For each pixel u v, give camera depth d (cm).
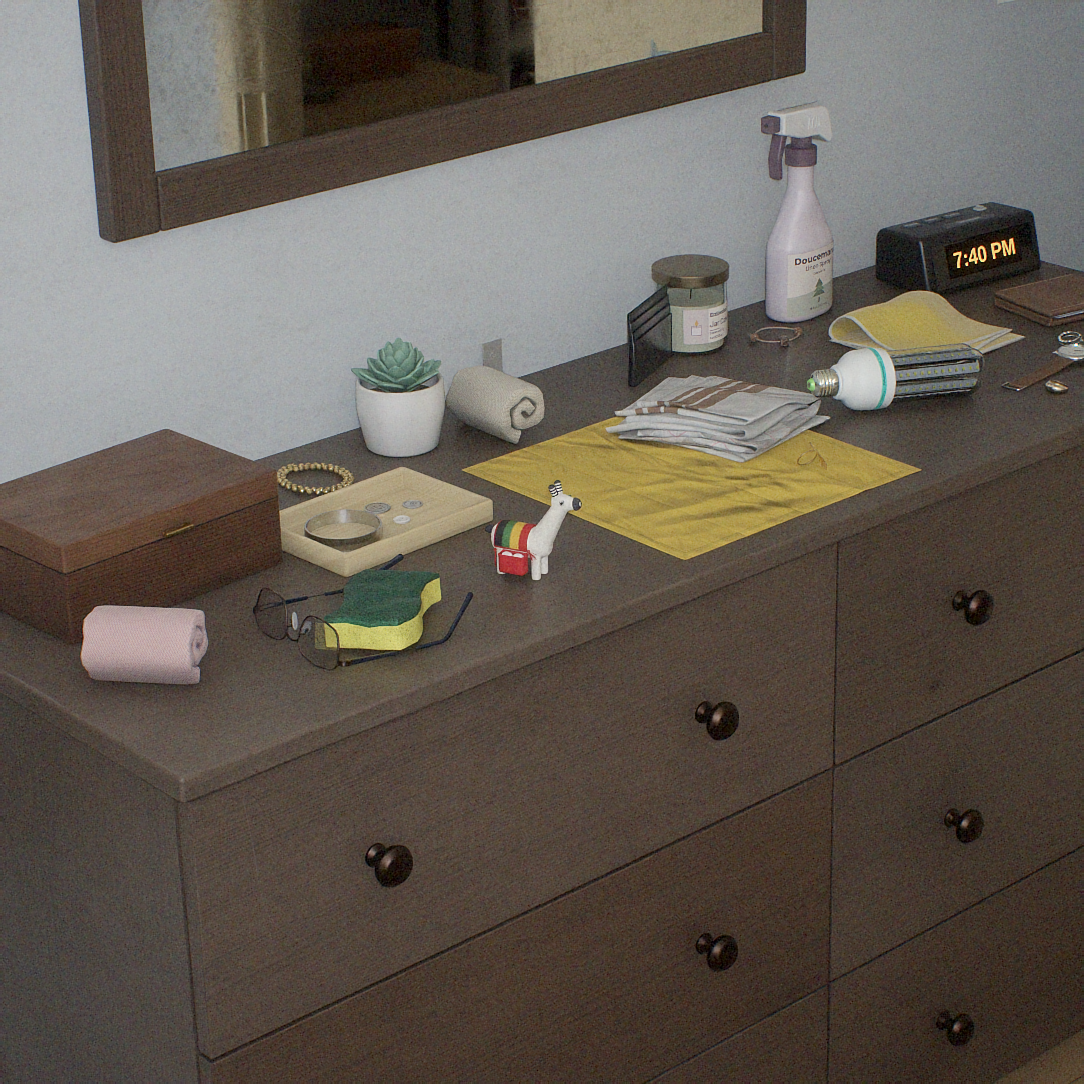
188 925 202.9
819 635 240.5
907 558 245.8
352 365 258.7
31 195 230.0
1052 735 269.4
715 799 237.3
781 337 281.1
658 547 231.0
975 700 259.5
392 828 212.0
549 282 272.8
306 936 209.1
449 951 220.3
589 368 273.7
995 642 258.5
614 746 226.5
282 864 205.3
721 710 230.0
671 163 279.4
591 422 259.4
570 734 222.5
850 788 249.8
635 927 235.0
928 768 257.1
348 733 204.3
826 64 290.7
